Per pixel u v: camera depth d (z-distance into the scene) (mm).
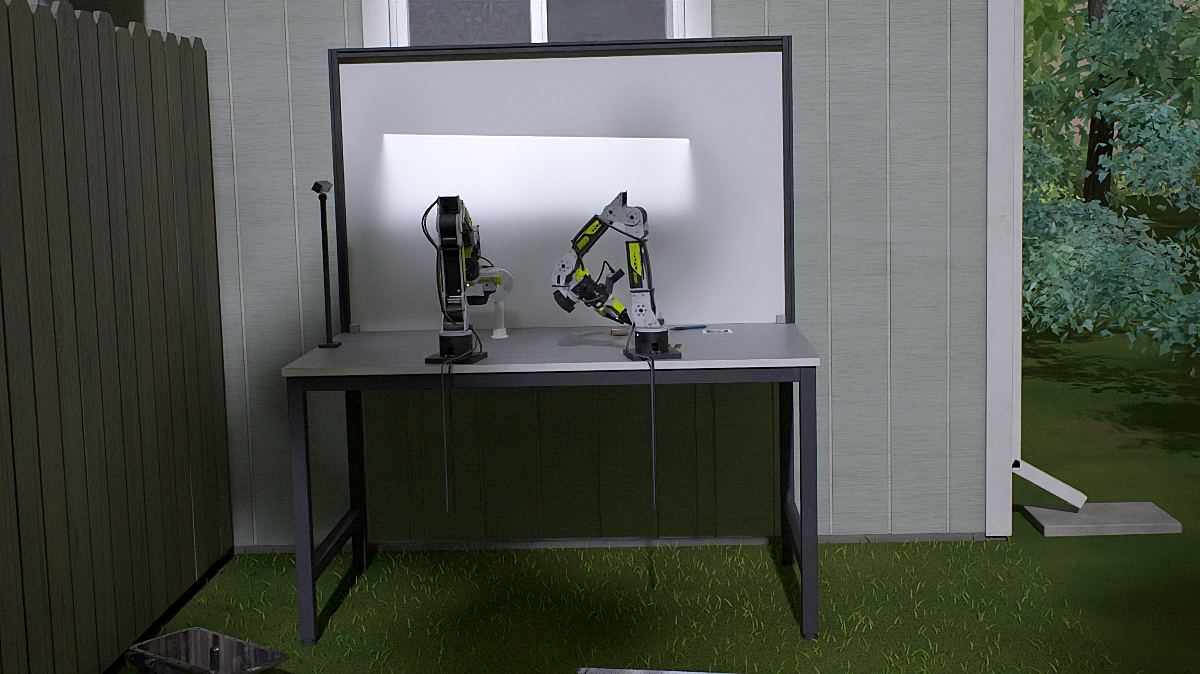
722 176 4962
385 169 5004
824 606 4602
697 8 5099
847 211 5179
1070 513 5470
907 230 5181
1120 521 5341
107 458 4152
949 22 5099
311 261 5254
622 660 4171
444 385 4256
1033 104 21265
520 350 4502
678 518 5323
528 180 4989
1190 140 6627
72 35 3966
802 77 5130
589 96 4949
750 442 5284
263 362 5301
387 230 5028
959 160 5147
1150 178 8682
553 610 4633
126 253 4340
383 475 5336
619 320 4422
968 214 5168
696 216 4981
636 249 4248
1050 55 20190
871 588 4772
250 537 5377
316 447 5331
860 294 5211
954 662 4086
